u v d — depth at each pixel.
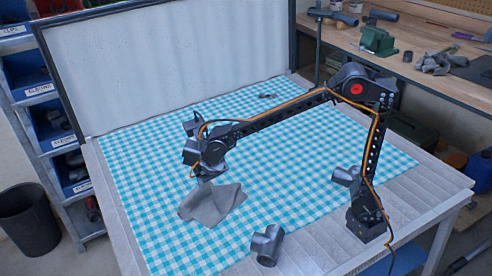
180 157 1.551
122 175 1.482
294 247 1.145
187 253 1.150
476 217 1.867
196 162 1.047
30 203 2.126
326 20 2.218
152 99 1.798
